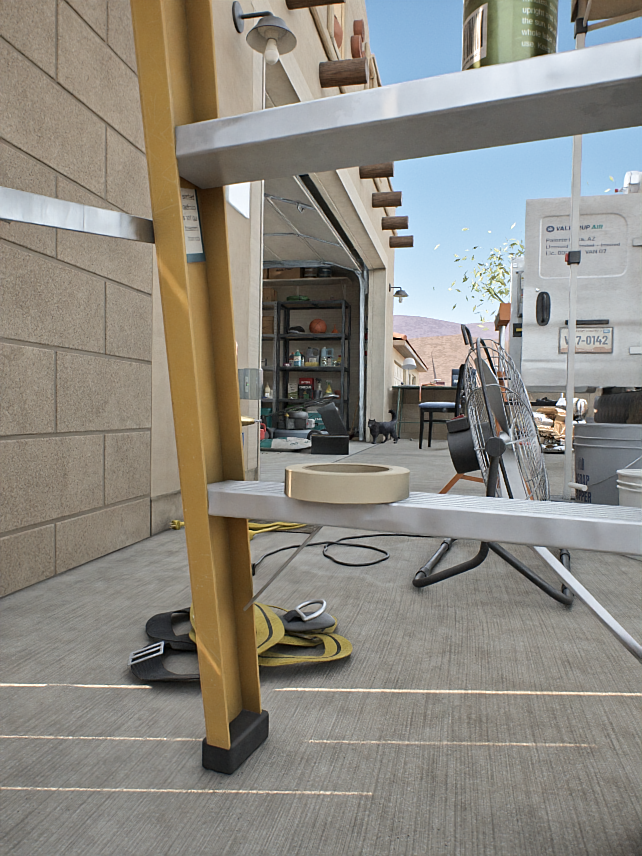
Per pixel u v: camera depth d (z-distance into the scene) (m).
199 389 0.593
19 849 0.549
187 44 0.530
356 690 0.871
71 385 1.489
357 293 8.374
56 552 1.451
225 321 0.595
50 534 1.424
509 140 0.448
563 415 5.999
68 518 1.497
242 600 0.688
